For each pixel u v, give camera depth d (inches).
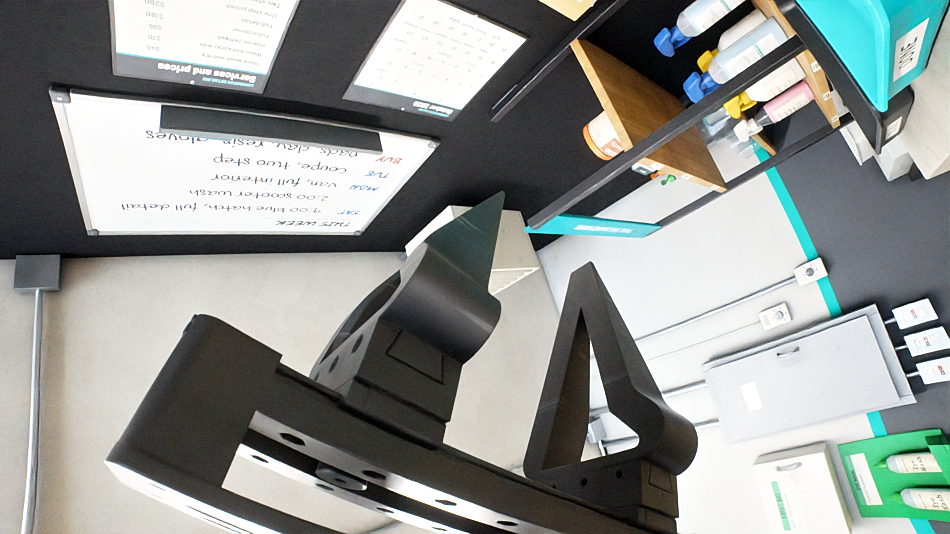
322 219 54.45
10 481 31.97
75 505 33.87
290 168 42.24
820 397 52.19
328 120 37.77
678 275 73.66
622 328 5.48
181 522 39.16
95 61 22.89
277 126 34.11
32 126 25.21
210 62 26.92
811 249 56.52
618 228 49.41
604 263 85.38
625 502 3.93
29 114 24.34
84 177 31.19
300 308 59.24
